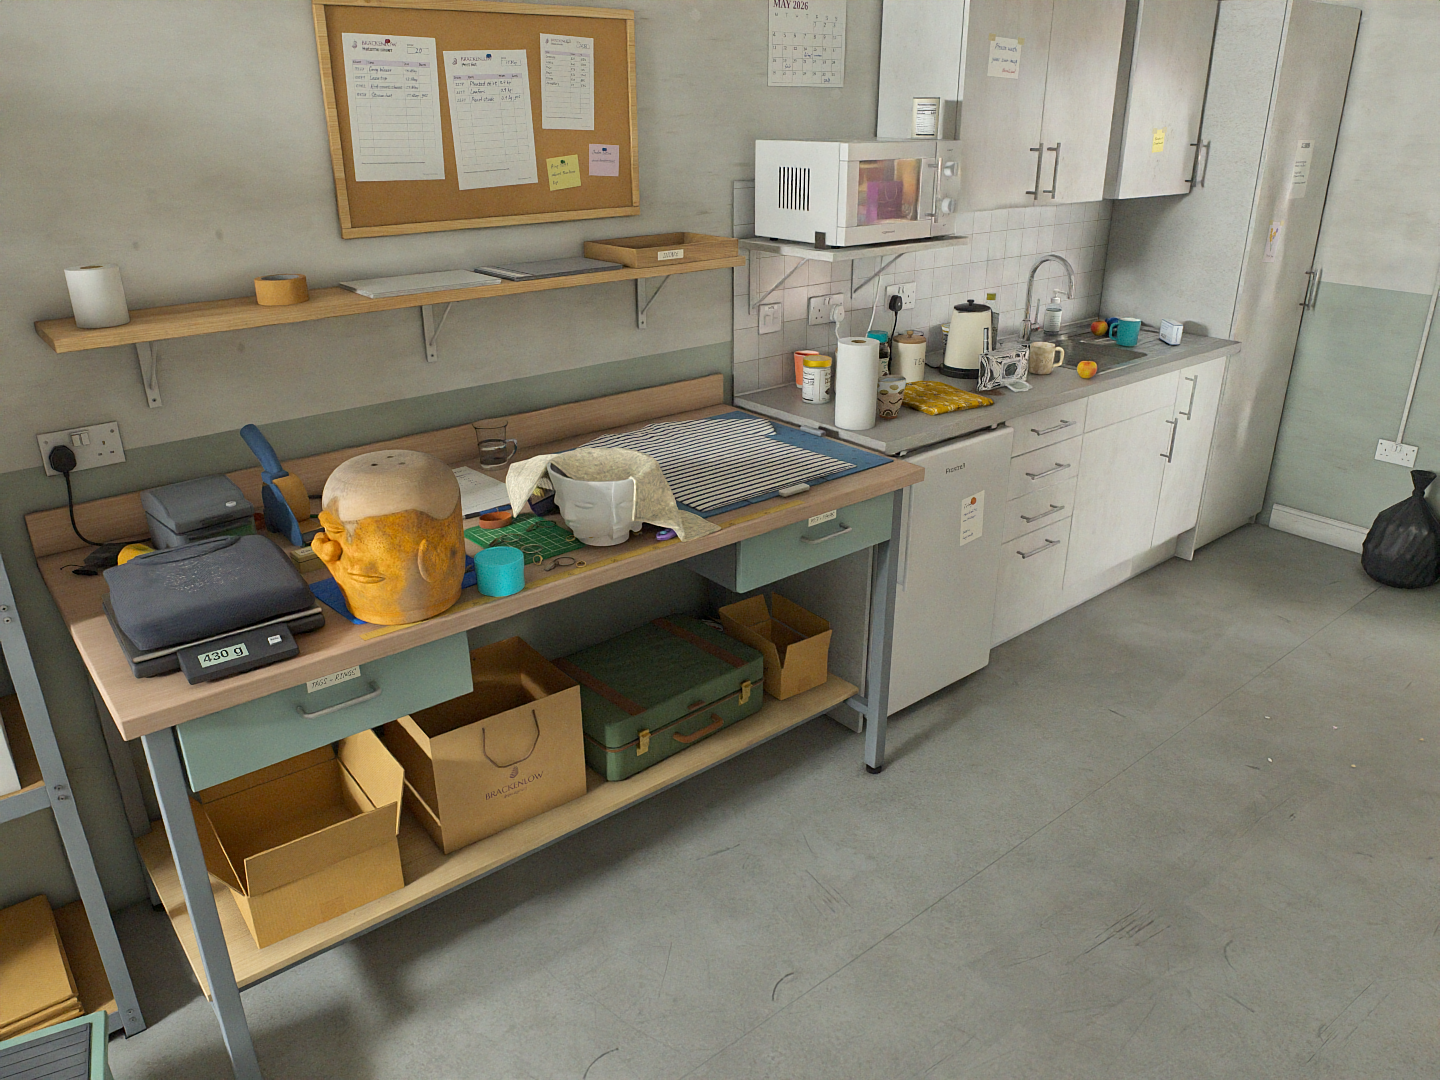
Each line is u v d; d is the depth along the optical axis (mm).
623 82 2584
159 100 1970
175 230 2057
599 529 2057
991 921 2366
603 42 2516
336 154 2195
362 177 2249
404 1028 2090
